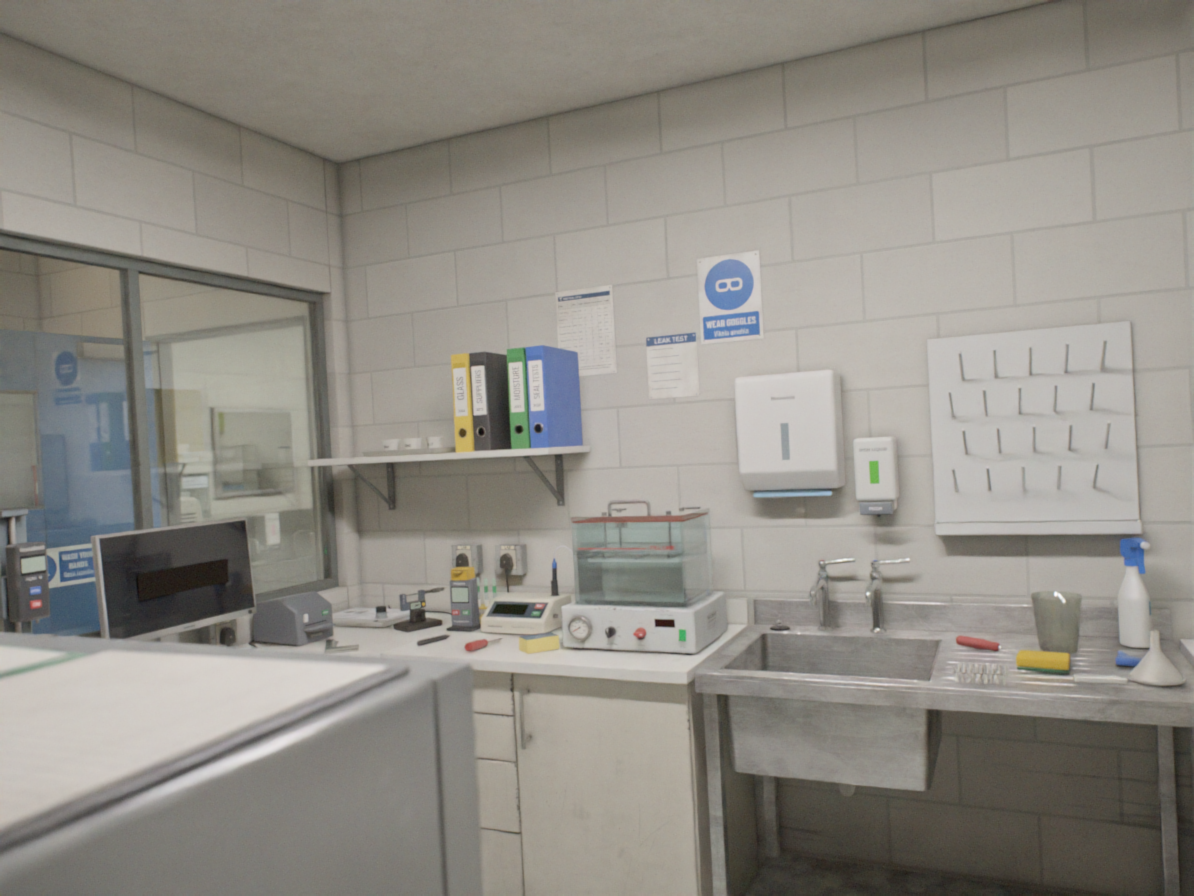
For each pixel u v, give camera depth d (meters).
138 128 2.610
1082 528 2.336
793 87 2.679
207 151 2.836
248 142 2.993
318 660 0.544
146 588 2.388
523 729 2.431
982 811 2.526
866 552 2.635
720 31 2.462
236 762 0.361
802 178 2.677
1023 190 2.432
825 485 2.580
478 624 2.933
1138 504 2.332
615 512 2.648
